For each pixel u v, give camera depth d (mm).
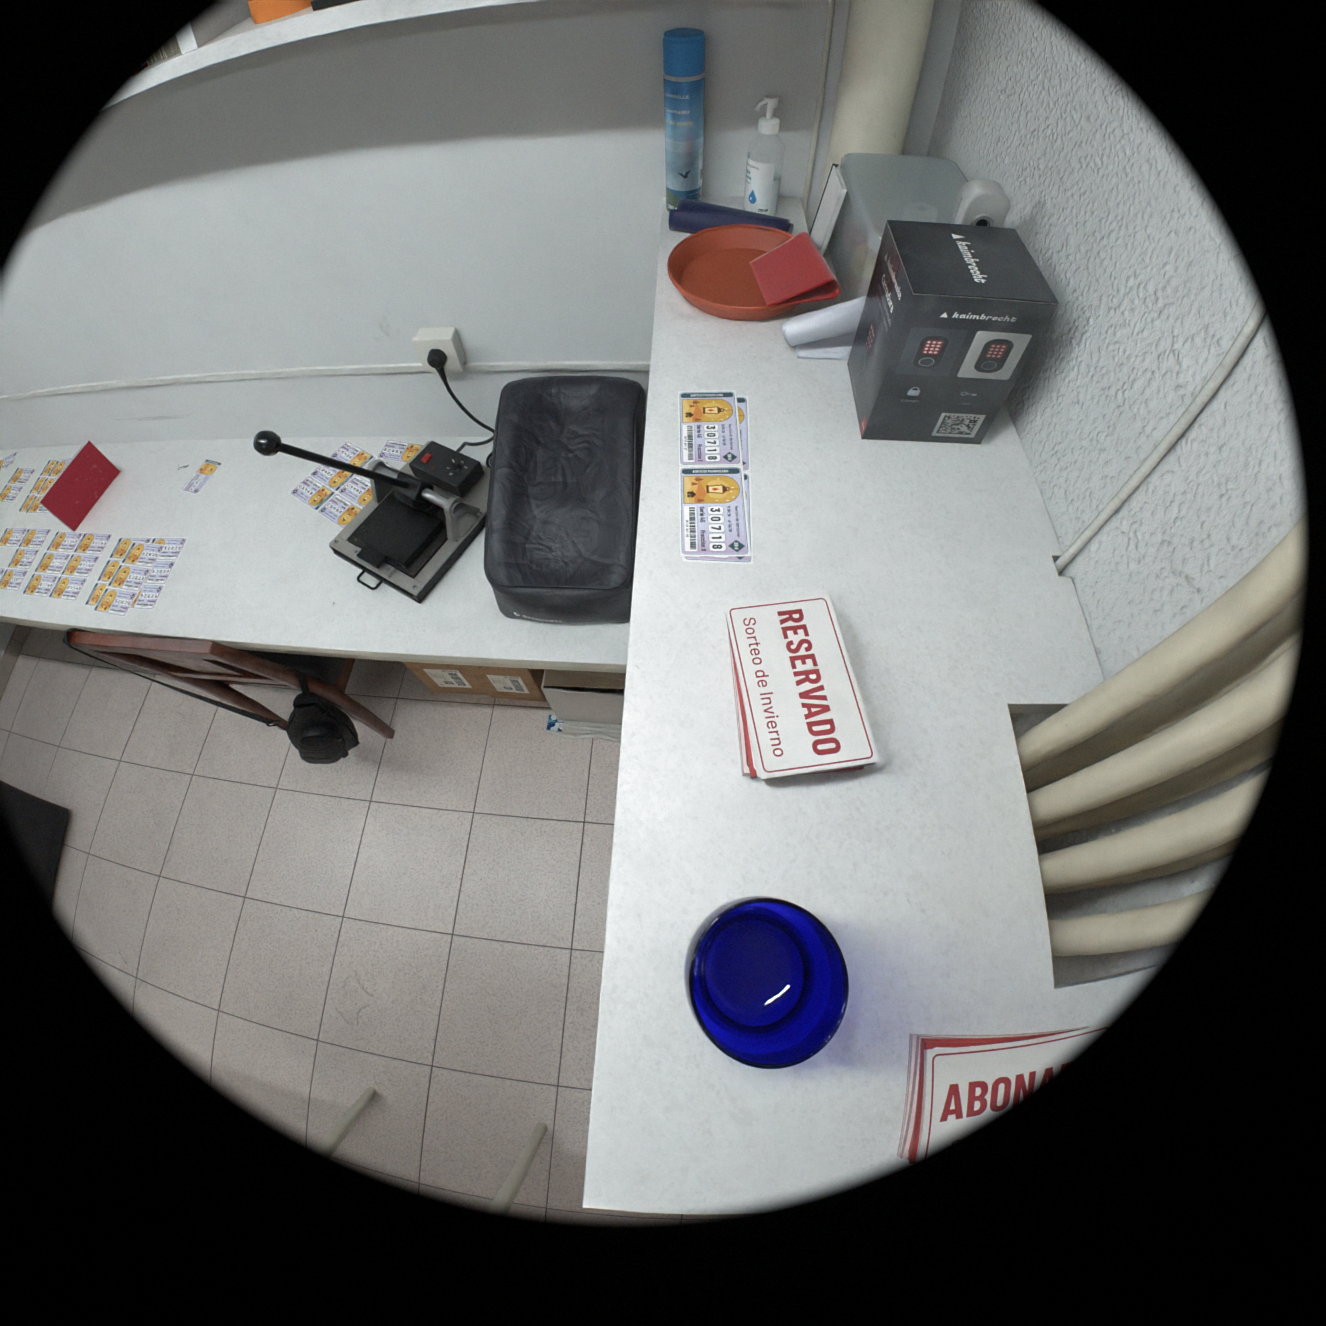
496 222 970
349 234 997
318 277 1075
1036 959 346
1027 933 356
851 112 692
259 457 1445
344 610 1182
